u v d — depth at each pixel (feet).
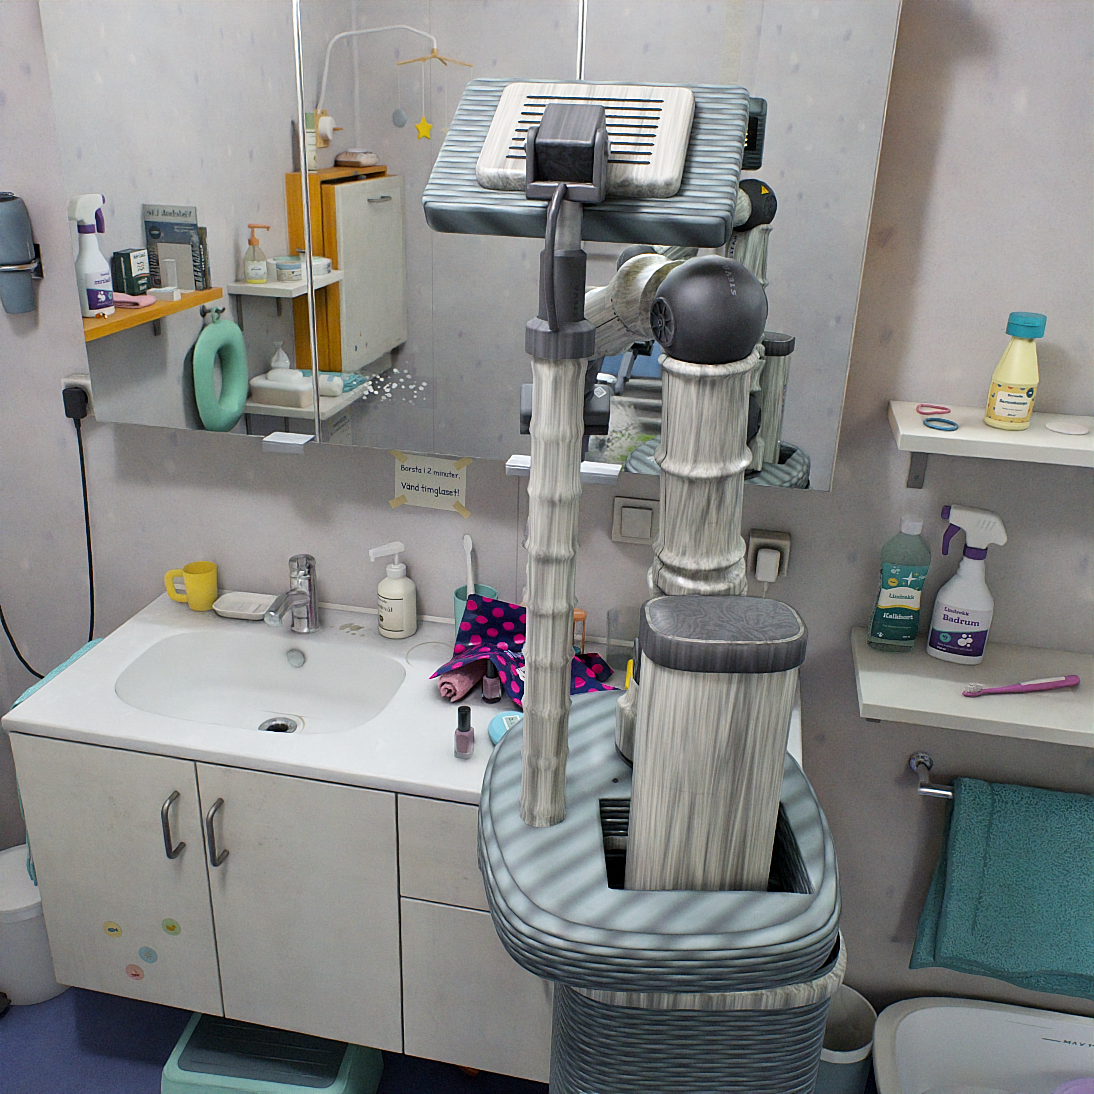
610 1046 3.253
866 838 6.383
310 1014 5.639
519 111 2.965
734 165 2.841
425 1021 5.480
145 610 6.425
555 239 2.722
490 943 5.188
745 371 2.994
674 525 3.269
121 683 5.739
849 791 6.287
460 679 5.518
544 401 2.866
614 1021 3.212
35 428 6.525
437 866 5.075
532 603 3.108
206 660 6.279
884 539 5.670
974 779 5.800
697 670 2.948
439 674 5.518
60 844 5.553
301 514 6.360
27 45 5.637
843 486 5.609
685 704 3.009
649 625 3.010
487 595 6.142
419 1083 6.667
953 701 5.156
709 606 3.119
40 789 5.434
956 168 4.936
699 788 3.115
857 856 6.444
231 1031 6.384
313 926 5.393
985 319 5.155
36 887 6.928
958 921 6.068
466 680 5.560
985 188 4.942
